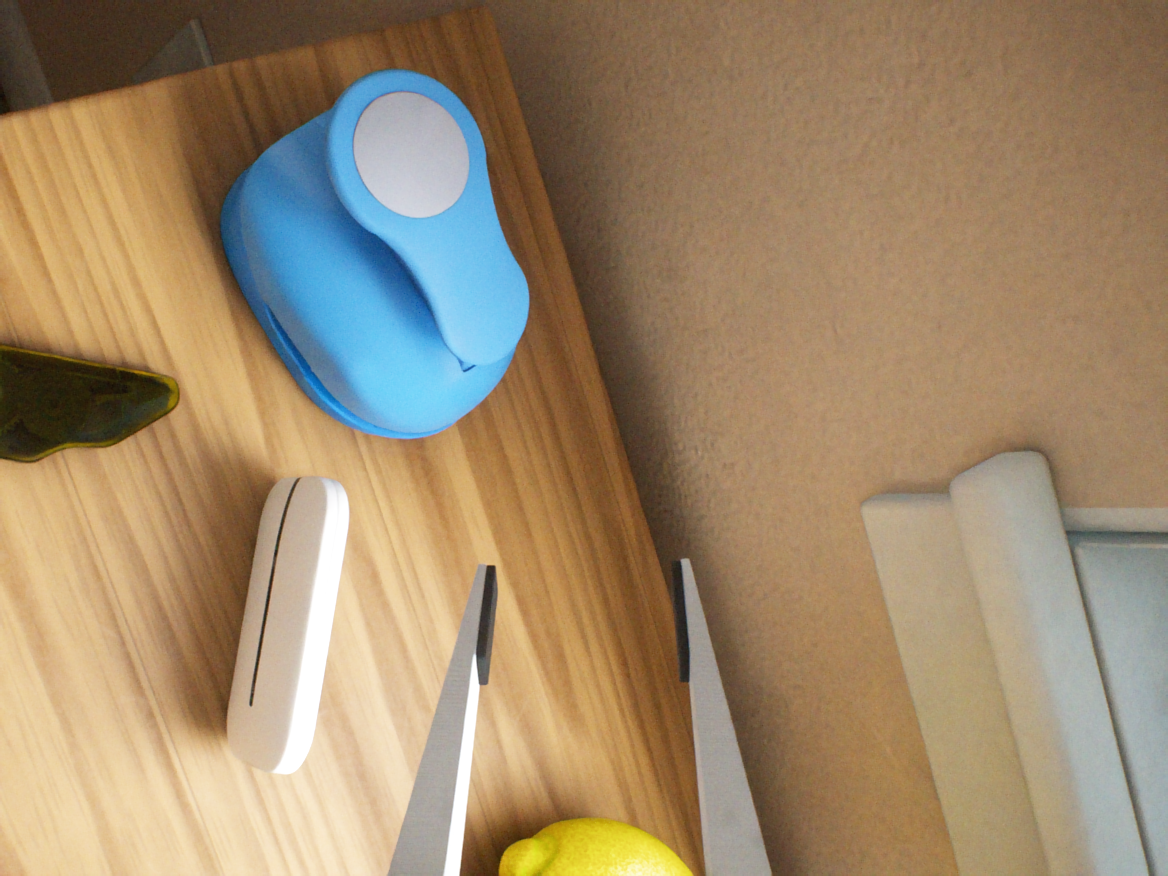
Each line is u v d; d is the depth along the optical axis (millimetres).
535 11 575
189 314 486
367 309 461
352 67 516
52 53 1084
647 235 568
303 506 460
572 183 597
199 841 489
